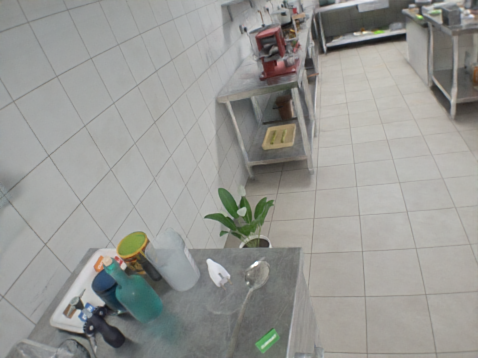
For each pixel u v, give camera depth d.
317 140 2.832
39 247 0.847
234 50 2.678
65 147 0.977
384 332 1.290
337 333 1.362
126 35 1.315
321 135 2.884
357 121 2.899
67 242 0.947
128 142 1.285
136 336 0.634
